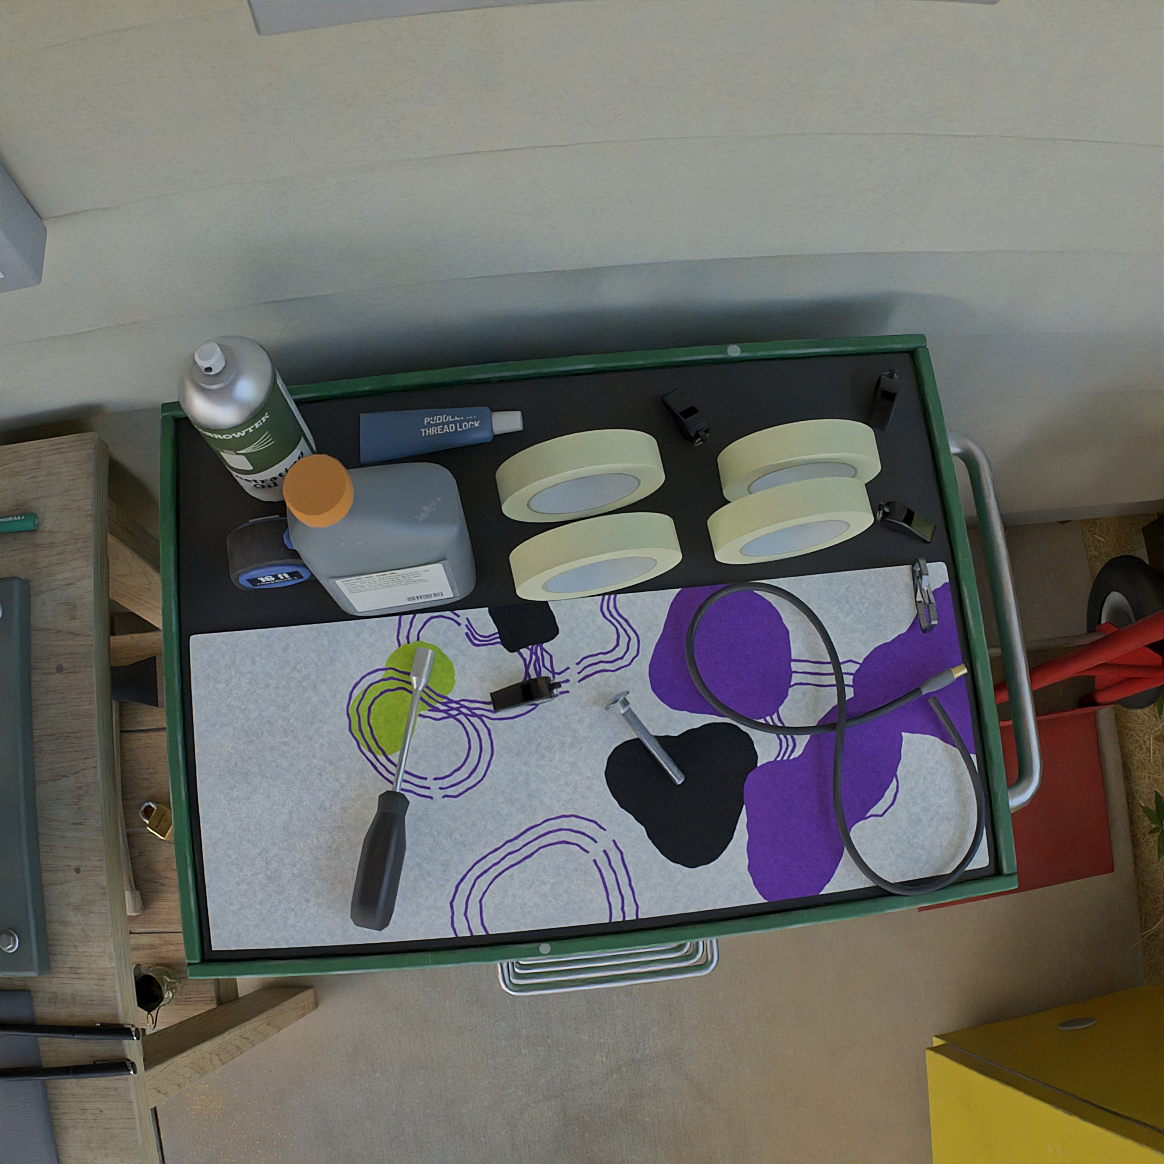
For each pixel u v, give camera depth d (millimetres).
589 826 819
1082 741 1793
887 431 899
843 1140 1642
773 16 579
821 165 738
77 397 942
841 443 775
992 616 1844
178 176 652
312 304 863
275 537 799
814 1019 1689
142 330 858
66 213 664
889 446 896
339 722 834
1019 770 919
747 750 834
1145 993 1598
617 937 798
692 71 622
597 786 825
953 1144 1442
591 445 768
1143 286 941
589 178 734
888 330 999
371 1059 1660
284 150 647
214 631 850
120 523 1074
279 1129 1627
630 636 853
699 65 617
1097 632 1710
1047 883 1737
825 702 845
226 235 740
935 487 889
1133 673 1493
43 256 665
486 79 612
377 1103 1644
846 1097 1659
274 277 799
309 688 839
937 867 818
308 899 803
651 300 918
